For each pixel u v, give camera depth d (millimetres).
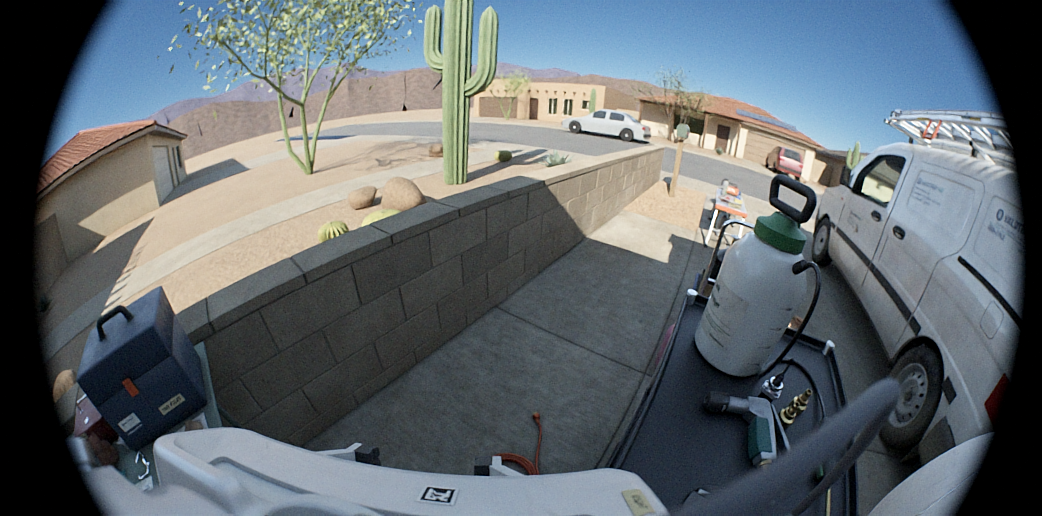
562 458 1109
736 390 439
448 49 3651
